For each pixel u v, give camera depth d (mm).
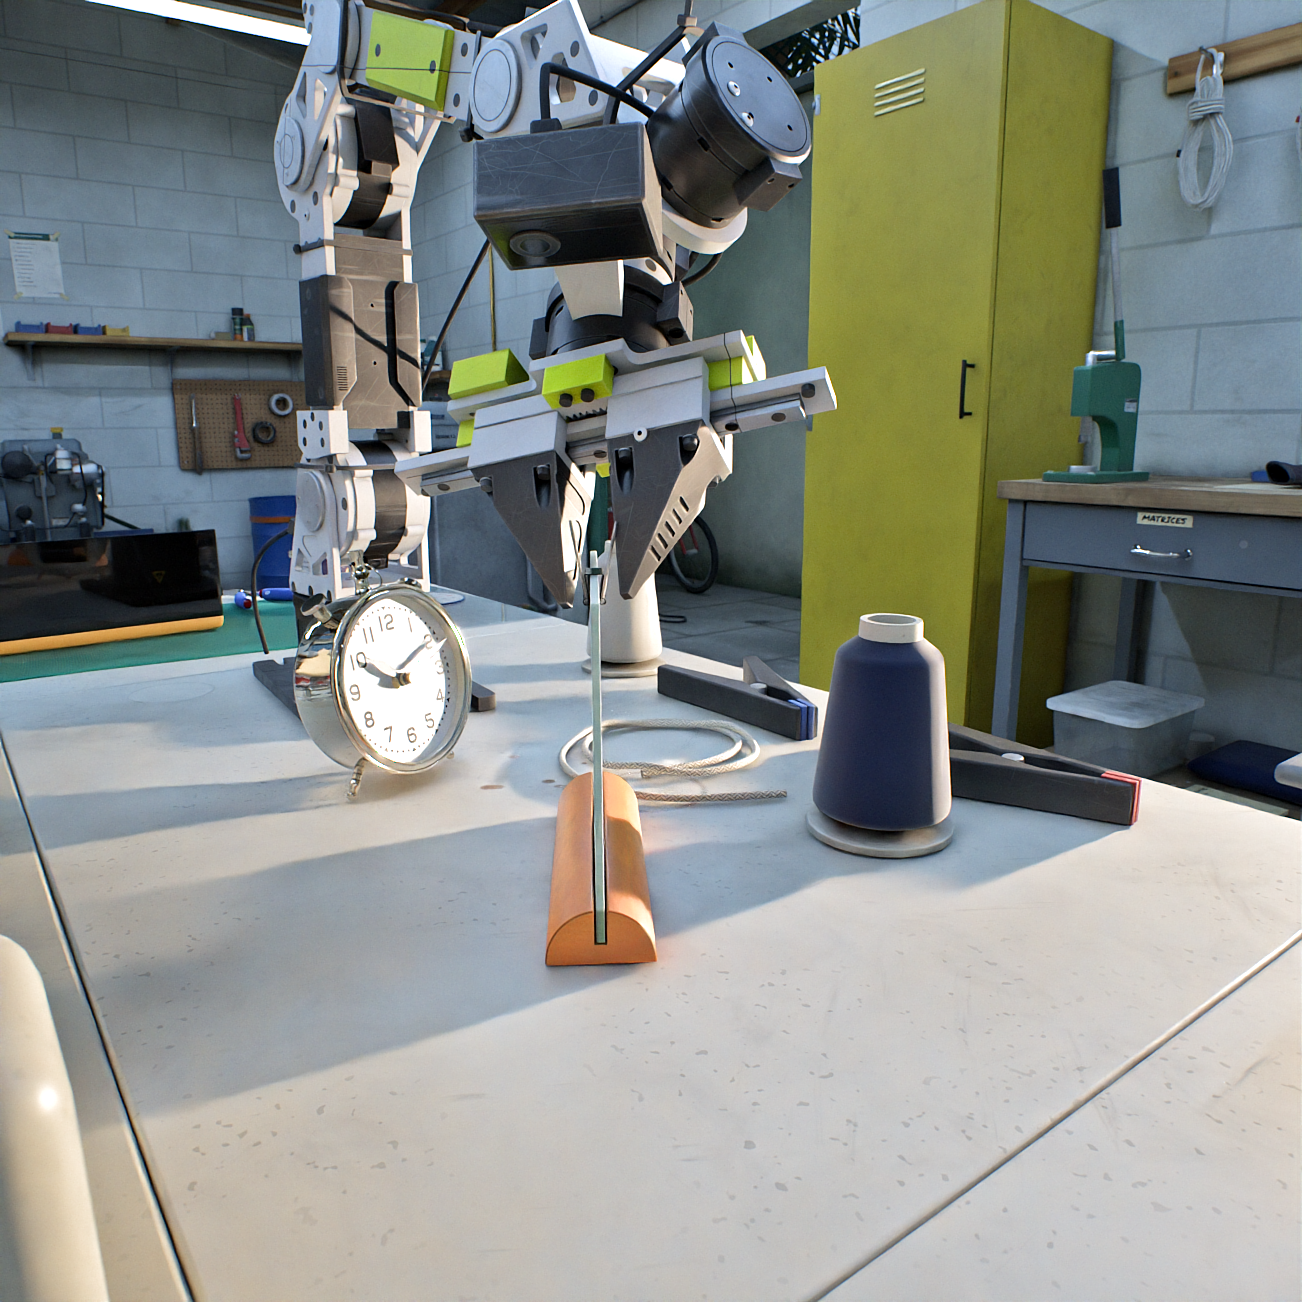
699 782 562
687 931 394
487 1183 260
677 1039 323
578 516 433
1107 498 1946
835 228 2588
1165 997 344
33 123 4621
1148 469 2465
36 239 4712
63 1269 129
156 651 901
